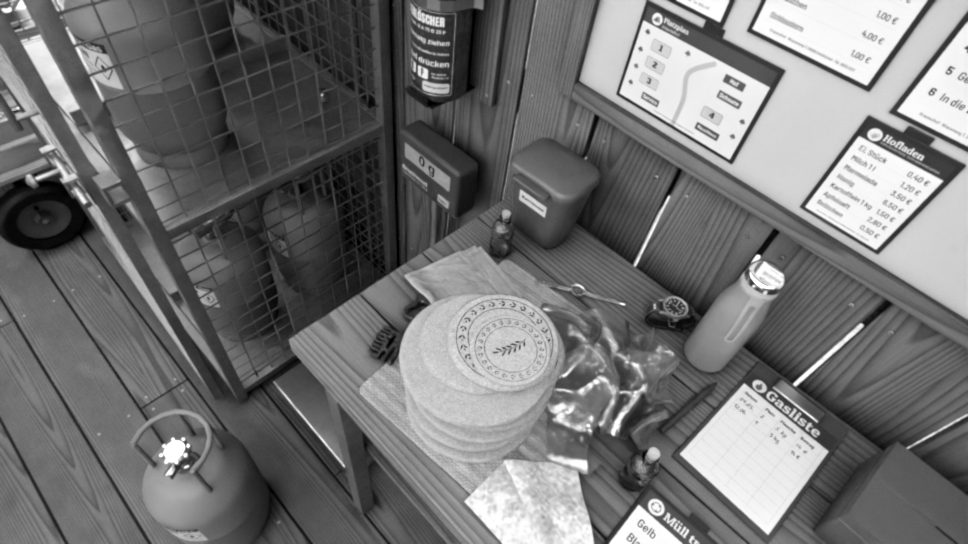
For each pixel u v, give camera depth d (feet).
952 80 1.970
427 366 2.379
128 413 5.626
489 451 2.678
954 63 1.943
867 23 2.060
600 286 3.385
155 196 4.046
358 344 3.009
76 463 5.298
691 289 3.424
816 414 2.958
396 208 5.686
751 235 2.936
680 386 3.022
